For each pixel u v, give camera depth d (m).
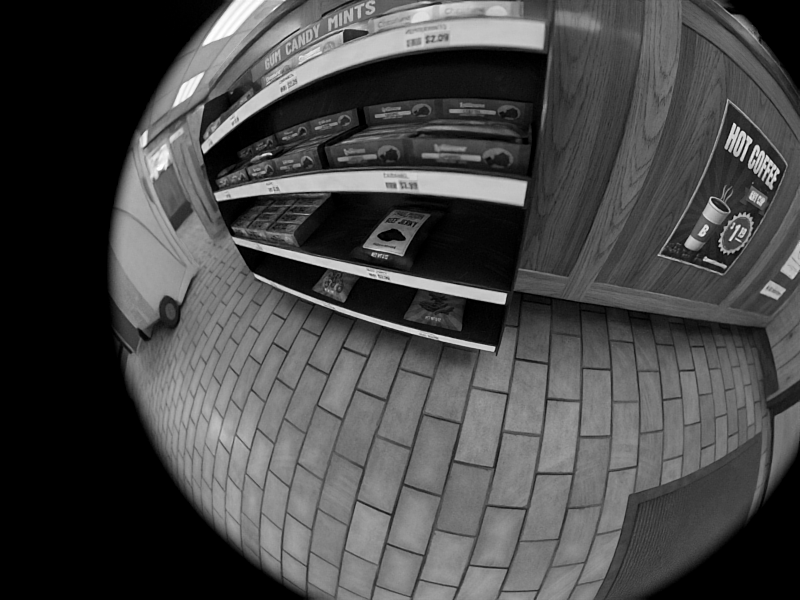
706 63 0.105
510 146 0.213
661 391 0.487
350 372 0.540
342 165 0.261
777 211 0.181
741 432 0.263
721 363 0.497
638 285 0.511
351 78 0.265
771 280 0.305
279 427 0.380
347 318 0.657
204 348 0.452
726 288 0.415
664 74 0.166
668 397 0.468
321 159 0.259
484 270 0.361
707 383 0.462
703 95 0.155
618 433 0.428
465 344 0.463
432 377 0.553
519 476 0.381
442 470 0.390
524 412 0.494
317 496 0.274
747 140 0.150
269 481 0.243
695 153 0.238
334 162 0.258
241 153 0.360
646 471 0.329
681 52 0.120
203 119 0.173
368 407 0.481
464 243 0.403
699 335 0.599
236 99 0.242
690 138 0.225
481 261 0.374
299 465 0.322
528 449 0.428
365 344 0.603
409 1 0.155
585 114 0.273
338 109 0.314
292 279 0.542
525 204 0.237
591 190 0.369
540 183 0.387
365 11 0.160
